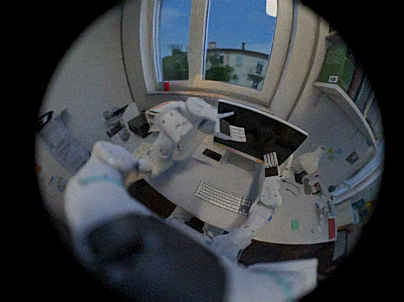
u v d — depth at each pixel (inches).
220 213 15.47
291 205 15.38
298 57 6.32
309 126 14.27
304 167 10.87
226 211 15.79
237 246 7.44
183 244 2.18
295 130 12.12
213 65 160.25
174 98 28.90
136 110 33.11
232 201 17.07
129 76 27.78
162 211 35.39
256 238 11.25
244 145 21.02
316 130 13.39
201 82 24.61
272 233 11.40
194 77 24.13
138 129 26.20
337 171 12.31
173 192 17.82
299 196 16.79
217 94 25.12
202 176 21.46
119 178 4.01
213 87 24.44
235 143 22.01
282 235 10.48
